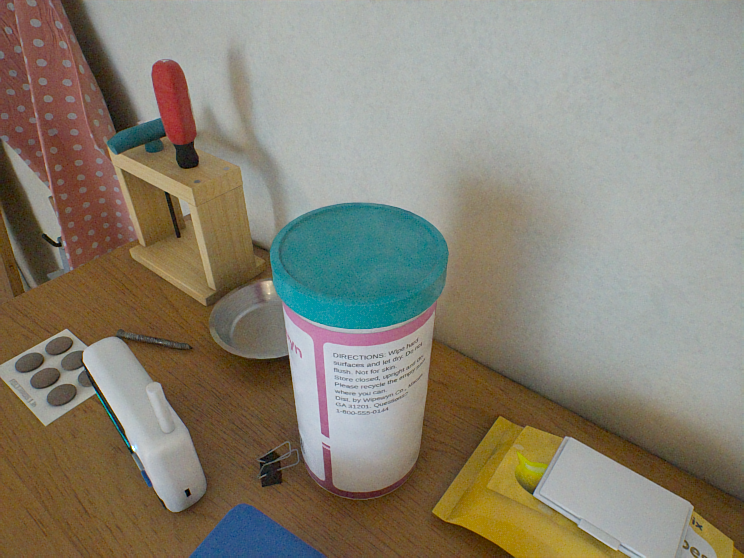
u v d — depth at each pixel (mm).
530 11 321
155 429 342
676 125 301
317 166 517
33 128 768
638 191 333
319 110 477
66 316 552
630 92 308
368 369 298
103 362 388
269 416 453
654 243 344
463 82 372
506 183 391
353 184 497
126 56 639
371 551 363
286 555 295
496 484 356
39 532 371
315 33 435
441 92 388
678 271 343
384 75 412
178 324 544
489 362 501
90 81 657
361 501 392
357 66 425
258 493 396
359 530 375
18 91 727
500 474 360
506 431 432
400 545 366
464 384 483
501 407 463
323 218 330
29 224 1328
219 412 456
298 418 375
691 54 280
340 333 281
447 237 456
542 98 343
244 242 572
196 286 573
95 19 641
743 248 311
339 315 267
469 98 376
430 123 408
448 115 394
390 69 406
